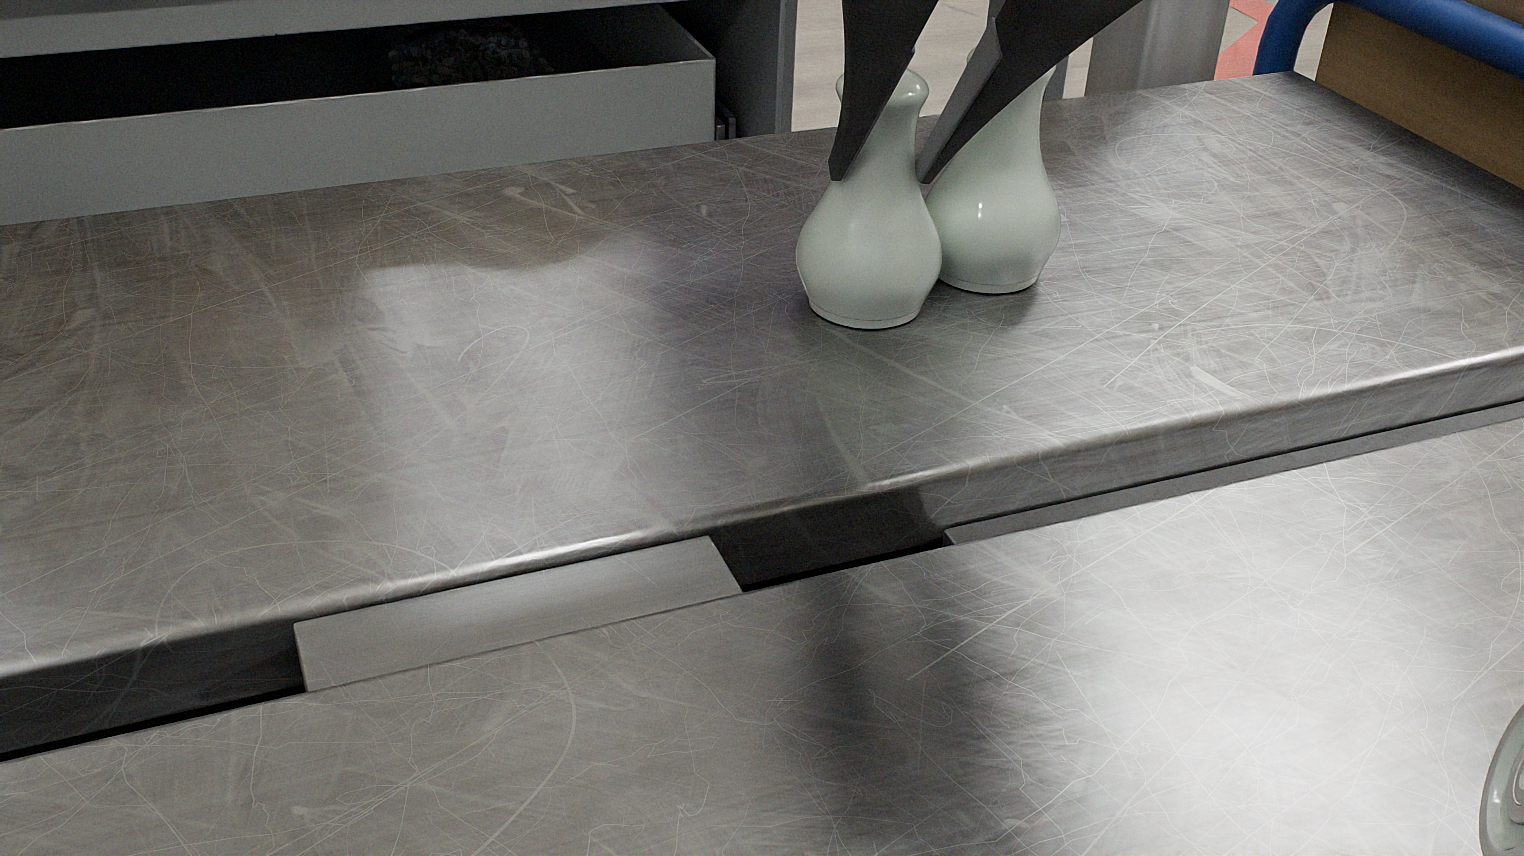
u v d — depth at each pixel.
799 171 0.660
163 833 0.339
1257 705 0.386
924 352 0.531
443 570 0.420
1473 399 0.551
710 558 0.435
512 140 0.874
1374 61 0.809
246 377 0.501
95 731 0.403
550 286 0.562
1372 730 0.380
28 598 0.404
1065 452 0.486
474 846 0.338
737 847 0.341
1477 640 0.411
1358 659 0.402
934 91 2.883
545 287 0.561
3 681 0.383
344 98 0.824
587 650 0.394
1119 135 0.708
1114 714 0.381
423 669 0.386
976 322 0.551
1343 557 0.440
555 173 0.648
